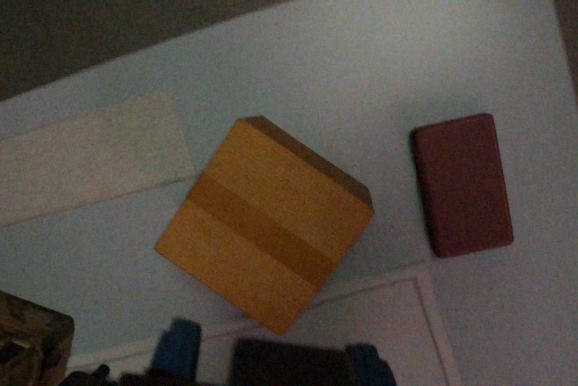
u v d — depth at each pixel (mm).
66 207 527
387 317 501
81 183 519
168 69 483
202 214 400
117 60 489
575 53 1171
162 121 494
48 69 1378
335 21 452
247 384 147
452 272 483
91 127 505
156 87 488
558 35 424
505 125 448
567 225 457
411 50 447
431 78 450
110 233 527
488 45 436
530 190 456
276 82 471
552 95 436
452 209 453
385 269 492
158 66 484
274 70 469
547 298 474
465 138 439
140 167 507
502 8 427
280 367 156
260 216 393
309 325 515
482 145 438
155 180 507
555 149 445
